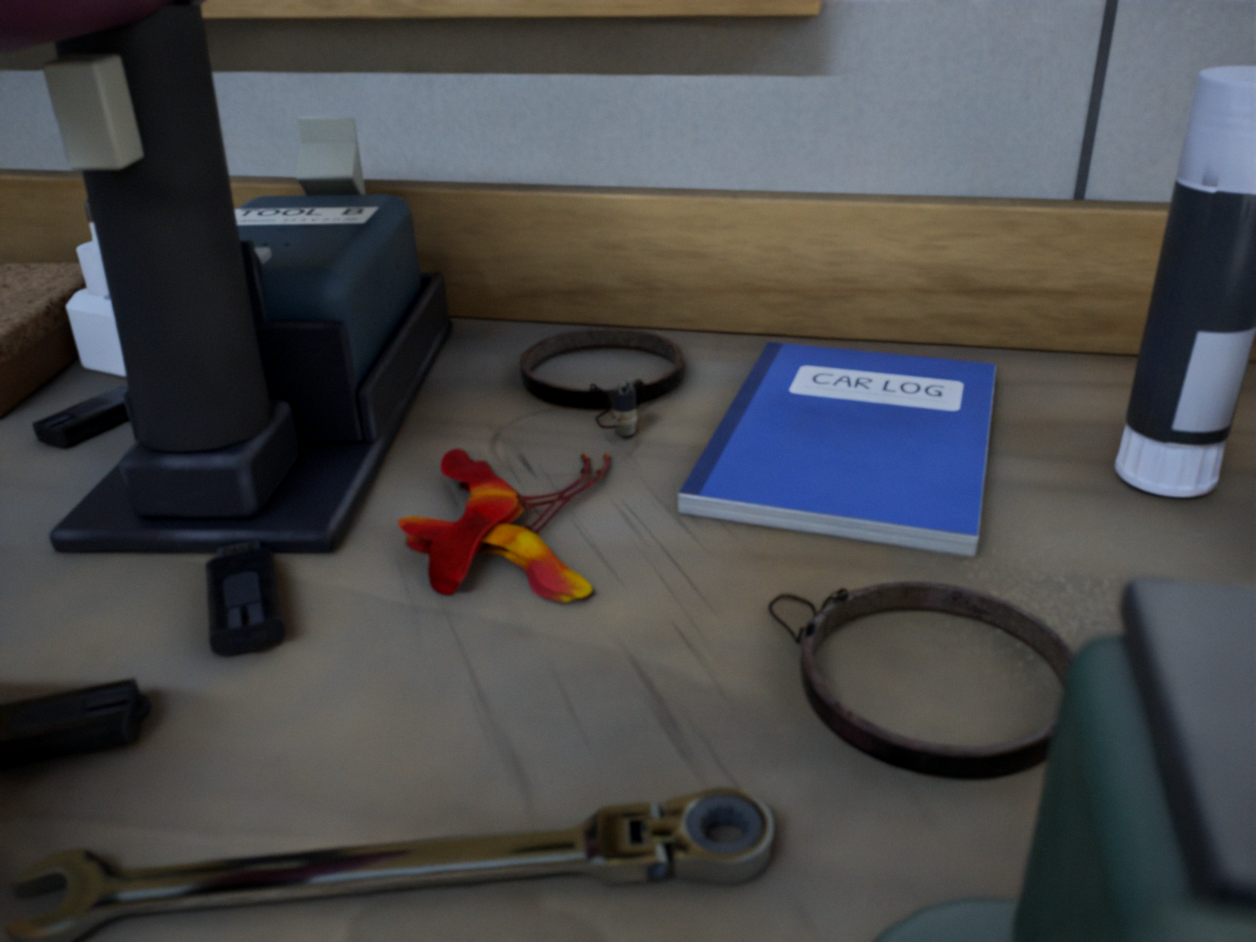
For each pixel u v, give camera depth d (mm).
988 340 448
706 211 449
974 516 319
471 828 228
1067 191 431
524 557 311
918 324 452
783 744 248
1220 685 128
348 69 473
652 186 467
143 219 292
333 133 447
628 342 456
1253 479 349
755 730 252
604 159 467
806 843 222
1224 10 391
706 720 256
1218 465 338
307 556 324
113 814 235
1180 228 307
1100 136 419
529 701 263
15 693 271
